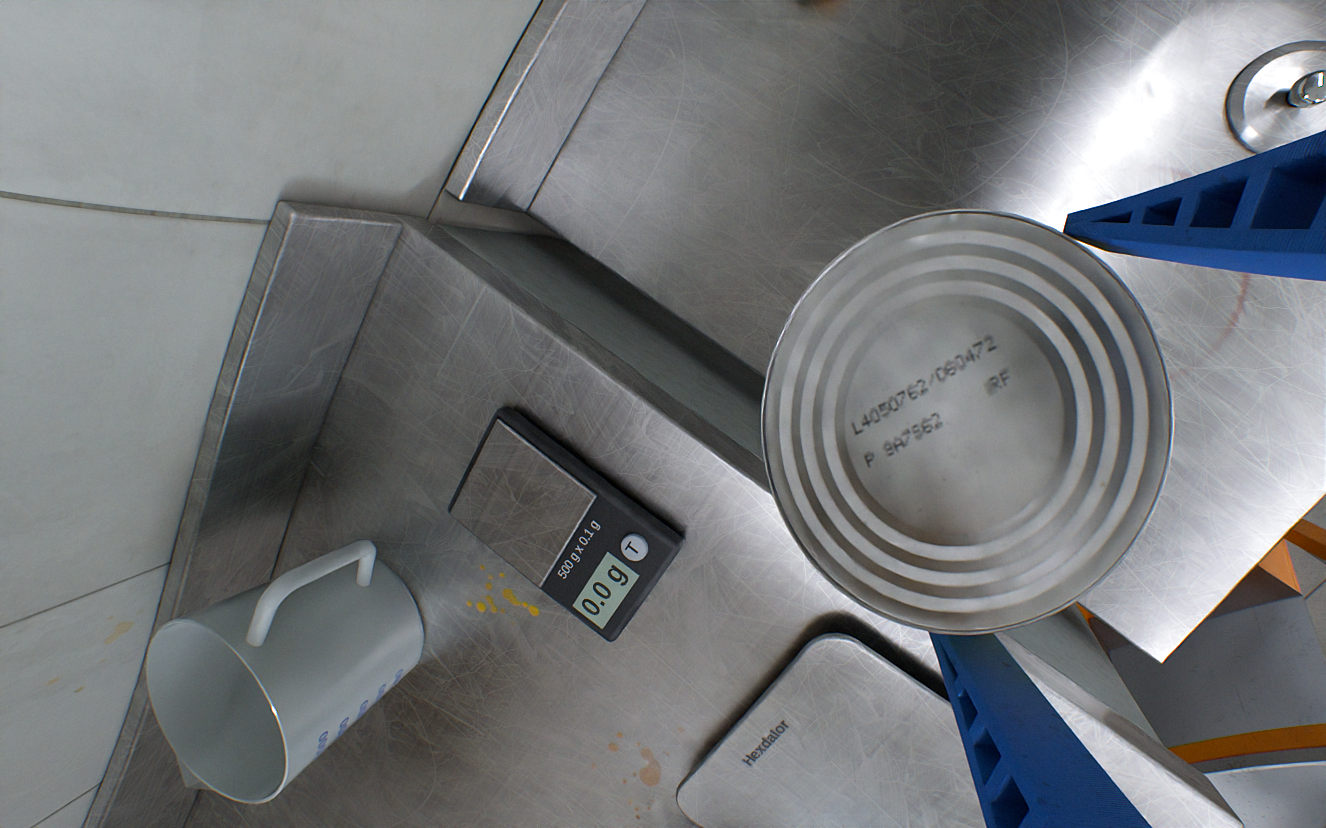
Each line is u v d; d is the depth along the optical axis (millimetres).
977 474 109
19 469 254
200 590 389
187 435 332
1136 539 93
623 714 392
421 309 387
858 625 343
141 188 234
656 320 532
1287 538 765
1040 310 104
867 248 123
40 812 406
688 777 367
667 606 372
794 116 436
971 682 105
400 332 394
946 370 113
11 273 212
